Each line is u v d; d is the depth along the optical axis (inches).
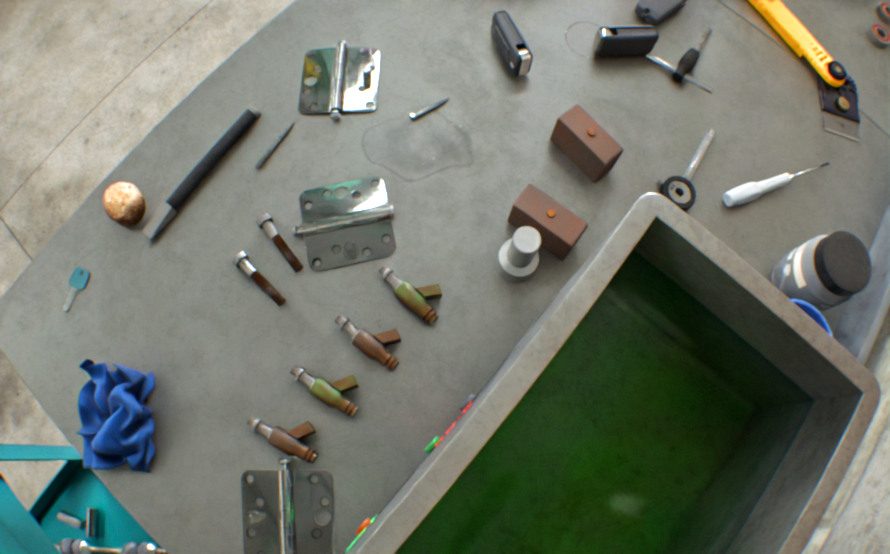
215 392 20.11
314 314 21.06
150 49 65.48
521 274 20.77
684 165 23.25
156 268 21.42
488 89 24.03
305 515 18.81
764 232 22.47
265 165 22.78
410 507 9.35
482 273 21.66
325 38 24.70
